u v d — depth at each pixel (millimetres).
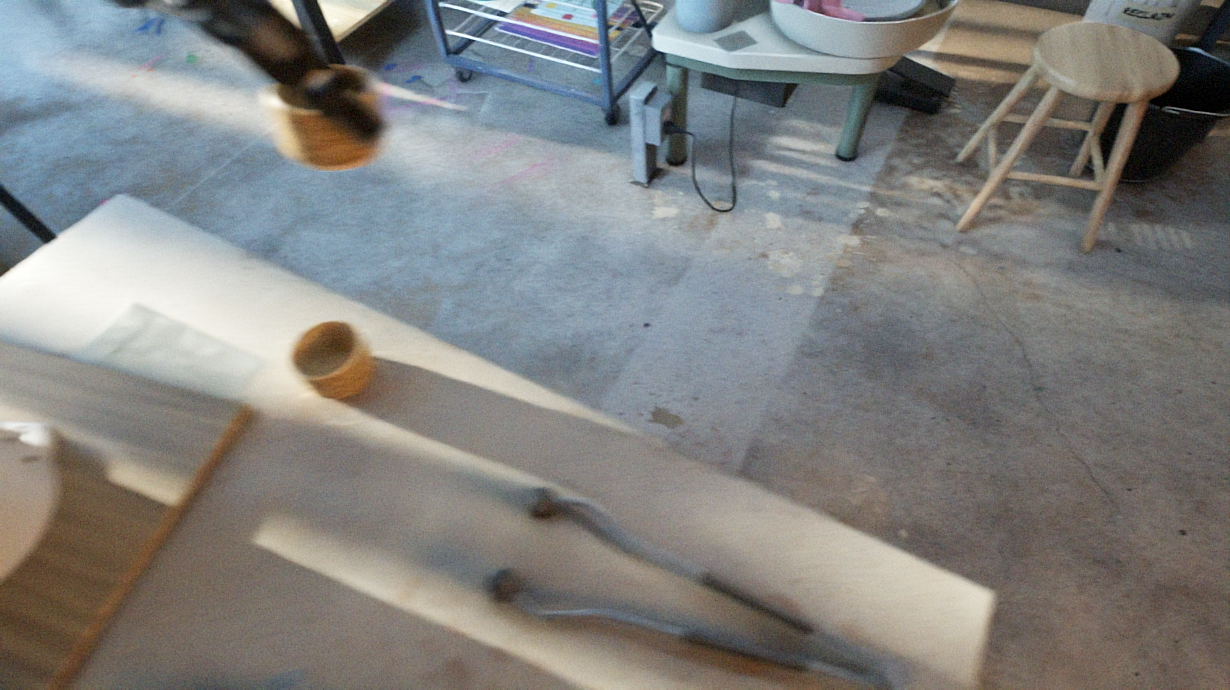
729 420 1502
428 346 608
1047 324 1603
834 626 447
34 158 2254
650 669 438
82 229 733
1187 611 1213
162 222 731
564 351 1643
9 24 2834
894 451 1433
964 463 1407
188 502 530
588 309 1717
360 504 520
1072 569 1268
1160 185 1854
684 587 468
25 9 2907
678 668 438
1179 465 1376
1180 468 1372
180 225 726
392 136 2204
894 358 1572
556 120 2200
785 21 1602
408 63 2461
